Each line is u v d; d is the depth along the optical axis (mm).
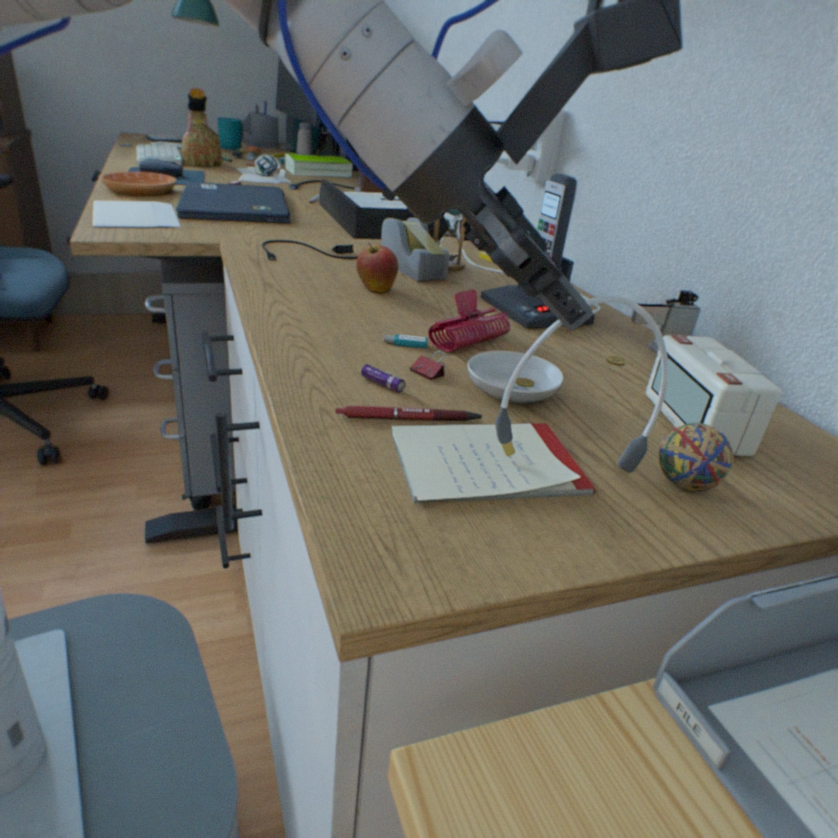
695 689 363
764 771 321
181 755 730
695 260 811
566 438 575
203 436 1458
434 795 299
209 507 1601
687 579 444
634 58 354
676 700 344
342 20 351
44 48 2172
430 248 946
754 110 711
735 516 492
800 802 309
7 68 2035
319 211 1438
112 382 2133
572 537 449
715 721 345
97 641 856
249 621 1292
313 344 709
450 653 411
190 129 1784
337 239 1143
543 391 603
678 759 327
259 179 1712
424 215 408
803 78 653
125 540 1465
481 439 546
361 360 684
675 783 316
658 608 469
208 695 801
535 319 817
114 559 1409
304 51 360
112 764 713
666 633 491
